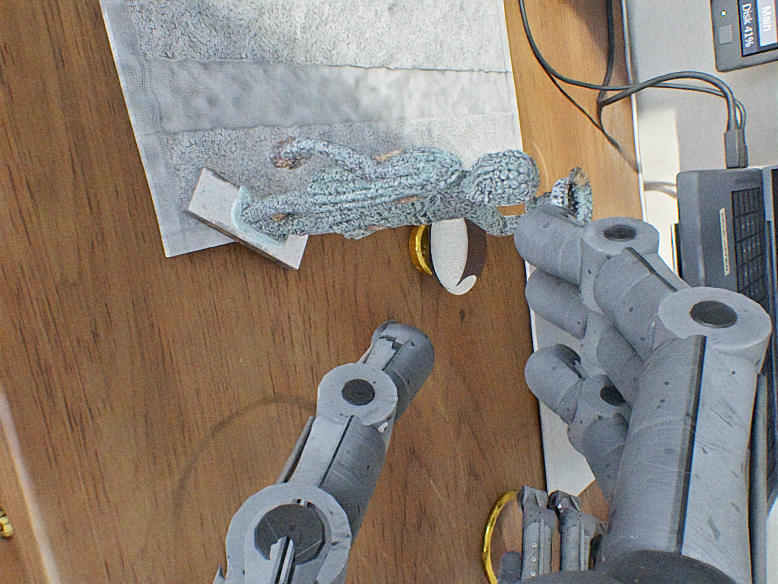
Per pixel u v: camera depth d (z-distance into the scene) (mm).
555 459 530
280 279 317
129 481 255
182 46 273
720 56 534
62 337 237
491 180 191
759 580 70
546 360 158
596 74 632
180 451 273
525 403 505
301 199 248
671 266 755
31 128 230
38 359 230
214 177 275
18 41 227
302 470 124
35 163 231
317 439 130
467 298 445
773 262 577
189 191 271
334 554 107
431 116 411
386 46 378
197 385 280
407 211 220
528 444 507
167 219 266
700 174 416
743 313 97
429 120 409
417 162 201
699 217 414
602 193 636
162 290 268
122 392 254
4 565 348
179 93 272
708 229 427
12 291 224
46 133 234
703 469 76
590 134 617
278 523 108
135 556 256
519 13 513
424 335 157
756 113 660
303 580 102
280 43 315
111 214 252
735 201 486
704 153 702
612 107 662
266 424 308
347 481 121
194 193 267
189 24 276
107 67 252
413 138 396
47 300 233
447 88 425
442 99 421
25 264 228
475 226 380
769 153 661
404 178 204
